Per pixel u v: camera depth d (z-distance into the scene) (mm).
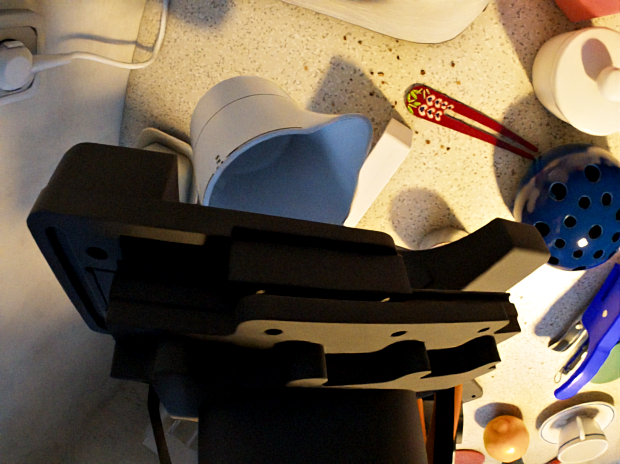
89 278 50
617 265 267
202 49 316
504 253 71
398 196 327
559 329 330
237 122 129
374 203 339
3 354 350
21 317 369
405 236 345
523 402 403
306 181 190
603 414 349
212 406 62
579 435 329
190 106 353
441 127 281
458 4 105
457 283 86
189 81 339
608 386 340
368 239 52
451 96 265
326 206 171
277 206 191
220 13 291
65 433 658
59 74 263
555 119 239
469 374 64
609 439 385
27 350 407
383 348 55
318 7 196
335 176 165
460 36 238
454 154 288
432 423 86
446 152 290
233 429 56
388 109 290
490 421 423
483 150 277
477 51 239
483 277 78
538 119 246
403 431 58
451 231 311
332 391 56
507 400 411
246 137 117
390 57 267
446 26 143
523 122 252
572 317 317
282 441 51
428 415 301
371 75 280
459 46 242
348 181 153
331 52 281
